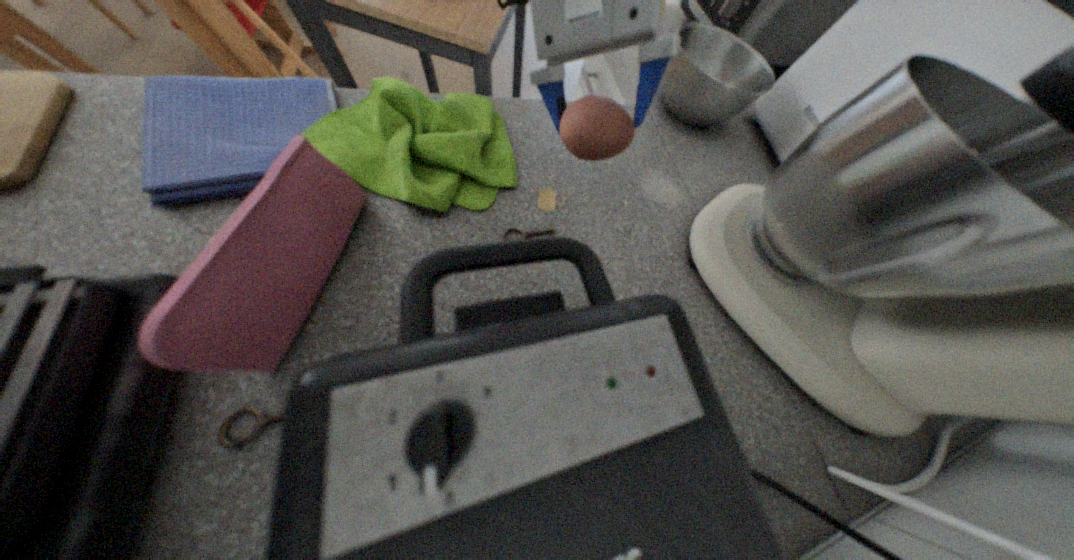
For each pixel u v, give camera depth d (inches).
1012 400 7.69
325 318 8.10
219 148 8.89
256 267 6.22
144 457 5.76
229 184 8.62
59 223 7.59
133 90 9.63
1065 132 5.81
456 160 10.30
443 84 63.47
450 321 8.86
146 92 9.05
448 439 3.53
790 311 10.48
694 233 11.91
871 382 9.96
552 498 4.01
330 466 3.58
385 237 9.51
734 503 4.54
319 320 8.04
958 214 5.60
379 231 9.55
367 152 10.33
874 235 6.82
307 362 7.56
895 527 8.67
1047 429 11.37
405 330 5.03
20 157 7.71
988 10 9.35
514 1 8.25
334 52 19.74
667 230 12.66
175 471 6.19
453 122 11.24
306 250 7.43
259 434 6.75
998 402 7.94
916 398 9.49
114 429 5.43
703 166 15.27
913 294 7.47
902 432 9.65
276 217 6.55
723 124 17.56
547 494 4.02
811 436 10.10
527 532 3.79
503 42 50.87
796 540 8.51
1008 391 7.65
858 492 9.60
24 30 18.24
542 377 4.63
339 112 10.78
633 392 4.87
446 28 16.95
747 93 13.25
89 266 7.35
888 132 6.29
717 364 10.40
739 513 4.49
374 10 16.38
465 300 9.24
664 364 5.22
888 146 6.27
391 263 9.19
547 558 3.73
